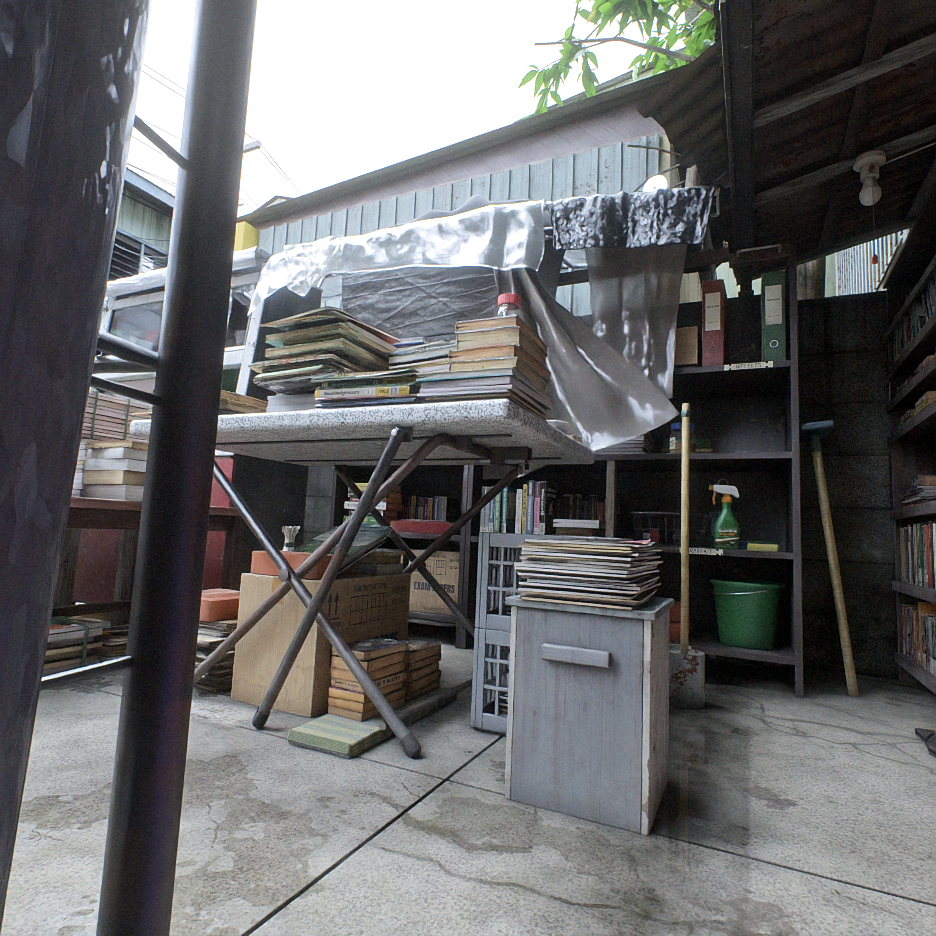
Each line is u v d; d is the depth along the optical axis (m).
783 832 0.976
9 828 0.115
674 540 2.113
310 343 1.511
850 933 0.728
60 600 2.187
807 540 2.356
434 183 3.556
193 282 0.175
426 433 1.371
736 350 2.445
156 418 0.172
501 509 2.398
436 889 0.778
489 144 3.419
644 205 1.844
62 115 0.120
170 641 0.166
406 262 2.707
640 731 0.966
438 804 1.018
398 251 3.586
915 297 1.888
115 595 2.435
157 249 9.205
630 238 1.864
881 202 2.150
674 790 1.119
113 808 0.161
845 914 0.765
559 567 1.041
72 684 1.623
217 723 1.368
